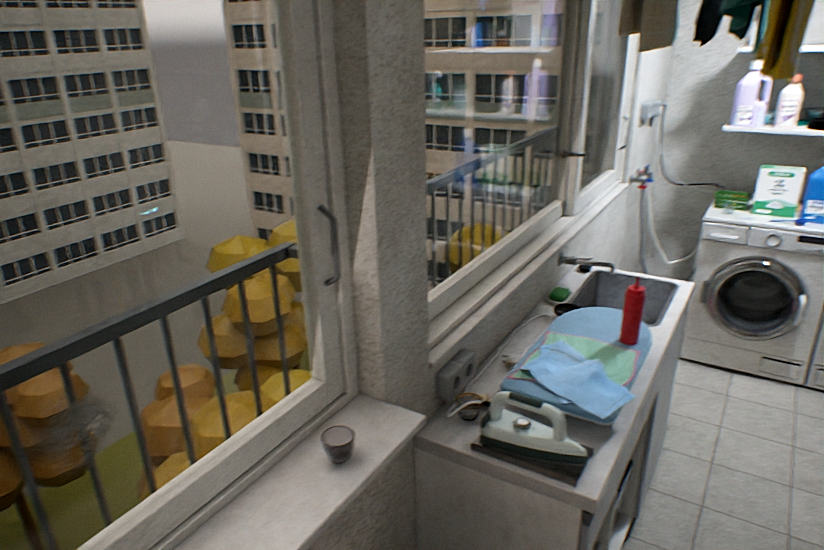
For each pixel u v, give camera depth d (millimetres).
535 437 1393
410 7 1161
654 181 3797
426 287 1434
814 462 2638
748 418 2937
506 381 1601
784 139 3359
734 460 2663
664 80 3466
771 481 2538
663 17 1692
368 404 1352
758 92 3346
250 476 1124
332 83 1115
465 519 1533
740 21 1845
